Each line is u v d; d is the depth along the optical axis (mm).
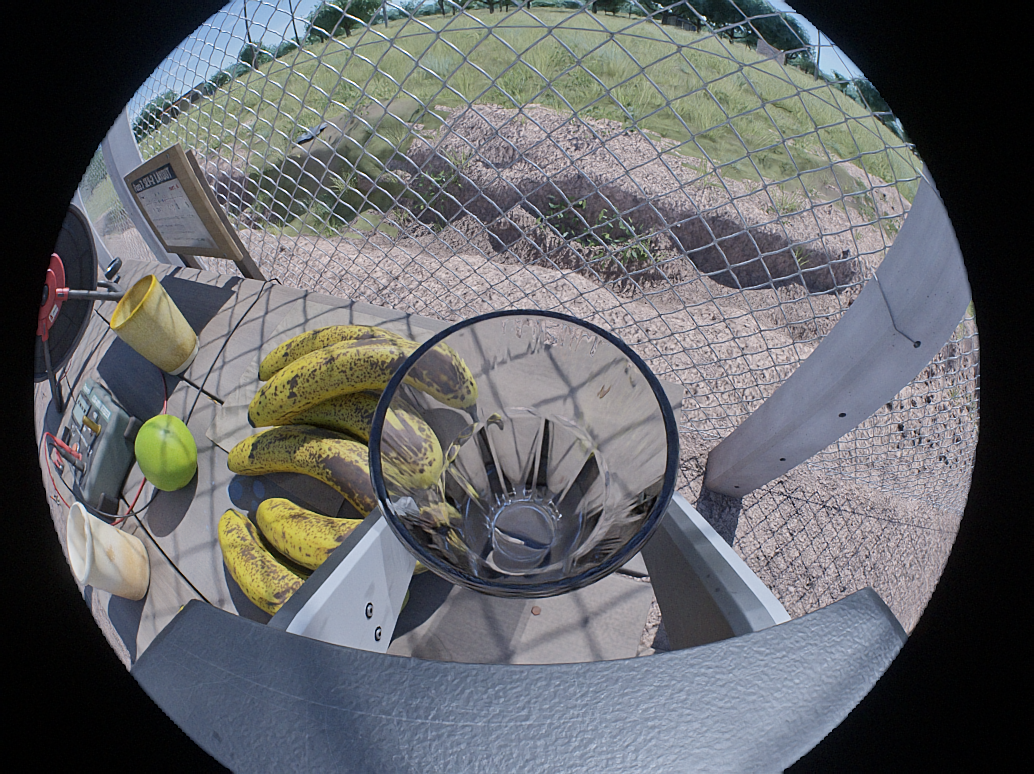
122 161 505
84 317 344
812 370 478
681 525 70
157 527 233
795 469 833
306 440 235
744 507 798
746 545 744
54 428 297
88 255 311
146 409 306
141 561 200
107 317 429
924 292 215
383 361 237
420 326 339
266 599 173
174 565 223
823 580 656
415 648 197
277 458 234
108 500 222
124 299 261
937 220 154
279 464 235
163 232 385
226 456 274
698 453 887
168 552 221
